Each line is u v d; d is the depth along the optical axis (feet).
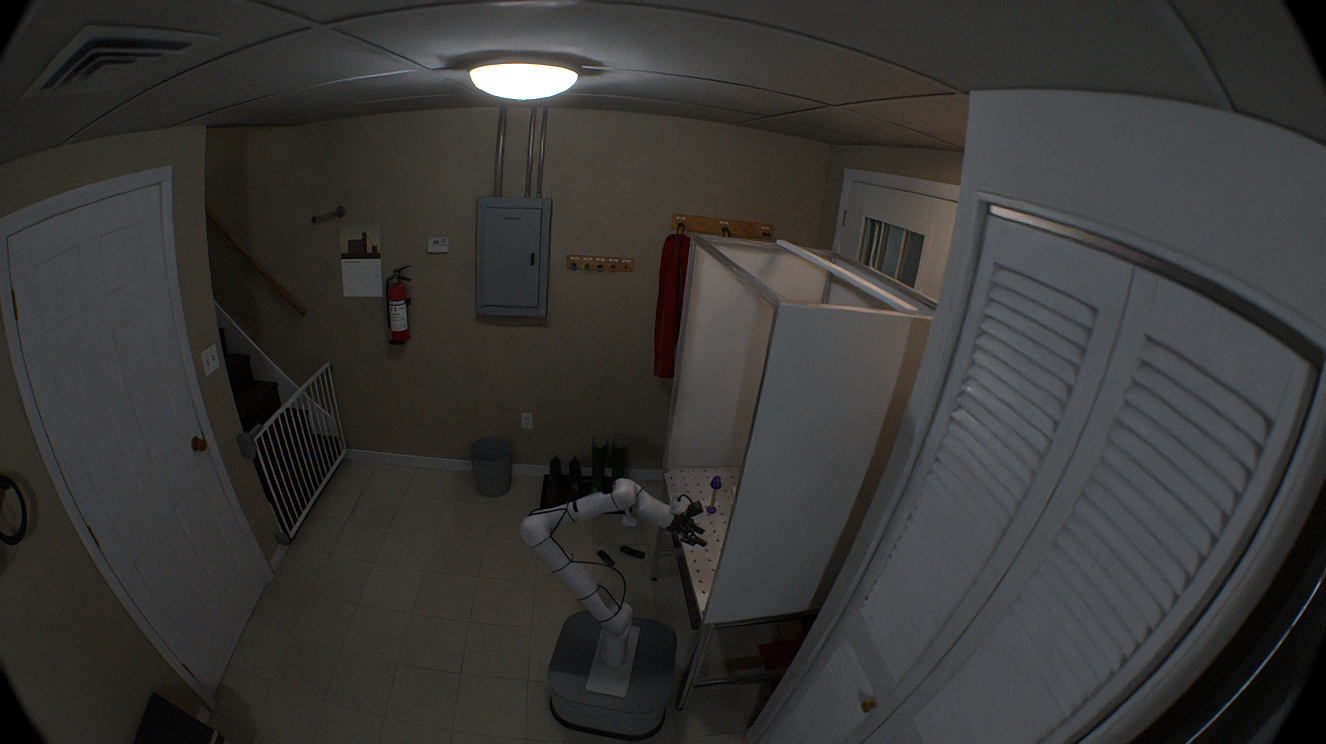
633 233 8.390
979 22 1.242
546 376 9.291
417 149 7.254
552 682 4.811
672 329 8.775
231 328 7.816
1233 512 0.645
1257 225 0.522
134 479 2.975
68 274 1.803
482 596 6.927
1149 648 0.865
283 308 7.955
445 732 4.516
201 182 4.014
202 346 4.566
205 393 4.653
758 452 3.626
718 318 6.184
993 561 2.064
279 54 2.034
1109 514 1.347
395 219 7.694
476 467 8.958
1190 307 0.968
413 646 5.692
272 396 8.325
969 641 2.074
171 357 3.864
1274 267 0.463
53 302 1.601
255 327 7.986
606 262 8.499
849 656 3.378
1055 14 0.868
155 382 3.533
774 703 4.432
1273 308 0.490
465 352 8.894
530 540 4.618
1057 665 1.385
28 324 1.209
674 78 4.095
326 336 8.350
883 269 9.884
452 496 9.095
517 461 9.998
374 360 8.705
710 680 5.307
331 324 8.271
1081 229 1.595
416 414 9.290
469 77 4.187
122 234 2.652
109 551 2.224
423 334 8.639
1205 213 0.795
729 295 6.078
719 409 6.735
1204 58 0.418
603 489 10.020
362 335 8.464
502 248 7.820
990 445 2.270
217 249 7.125
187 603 3.501
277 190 6.988
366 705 4.493
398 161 7.279
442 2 1.822
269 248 7.409
